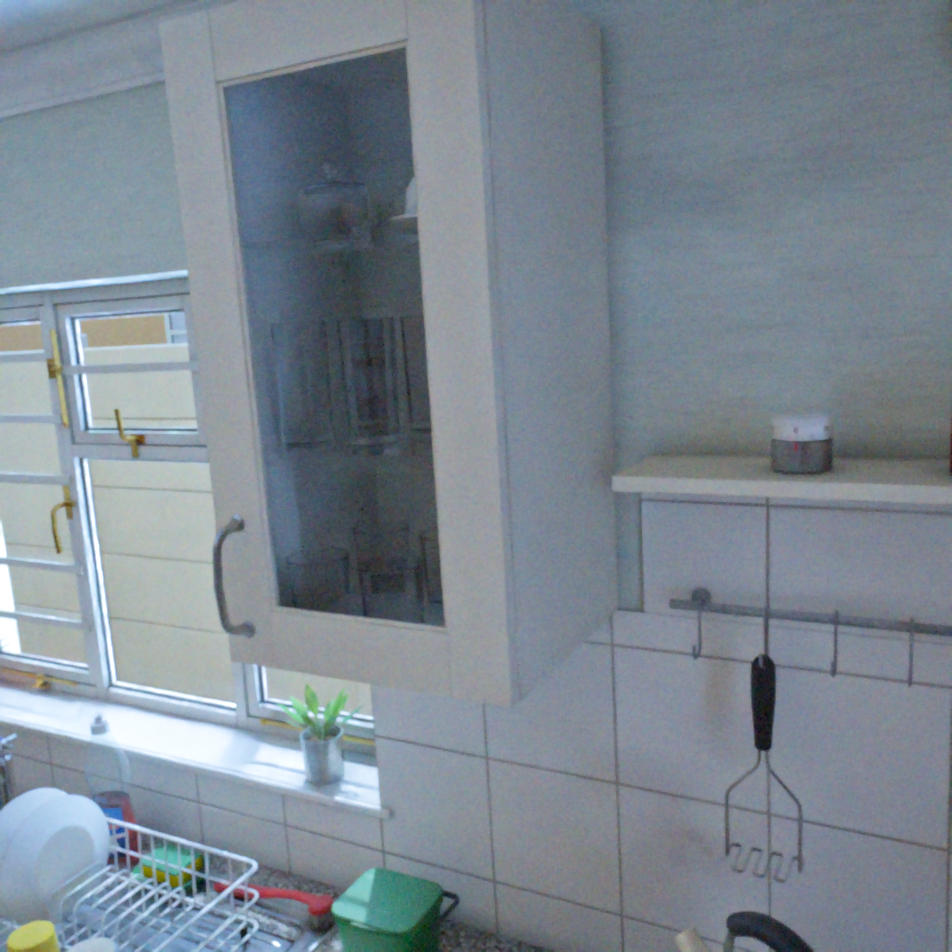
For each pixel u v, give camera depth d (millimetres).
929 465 955
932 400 987
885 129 962
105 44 1377
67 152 1521
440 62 826
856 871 1111
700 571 1134
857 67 964
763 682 1049
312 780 1524
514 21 871
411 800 1417
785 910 1163
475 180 831
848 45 964
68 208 1544
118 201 1488
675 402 1118
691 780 1190
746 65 1013
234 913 1477
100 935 1451
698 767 1183
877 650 1052
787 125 1005
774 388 1061
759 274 1046
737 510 1098
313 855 1538
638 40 1062
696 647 1154
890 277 984
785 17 987
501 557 889
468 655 928
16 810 1445
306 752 1518
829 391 1033
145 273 1489
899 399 1002
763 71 1006
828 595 1067
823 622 1036
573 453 1040
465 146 829
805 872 1141
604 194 1106
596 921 1298
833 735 1094
